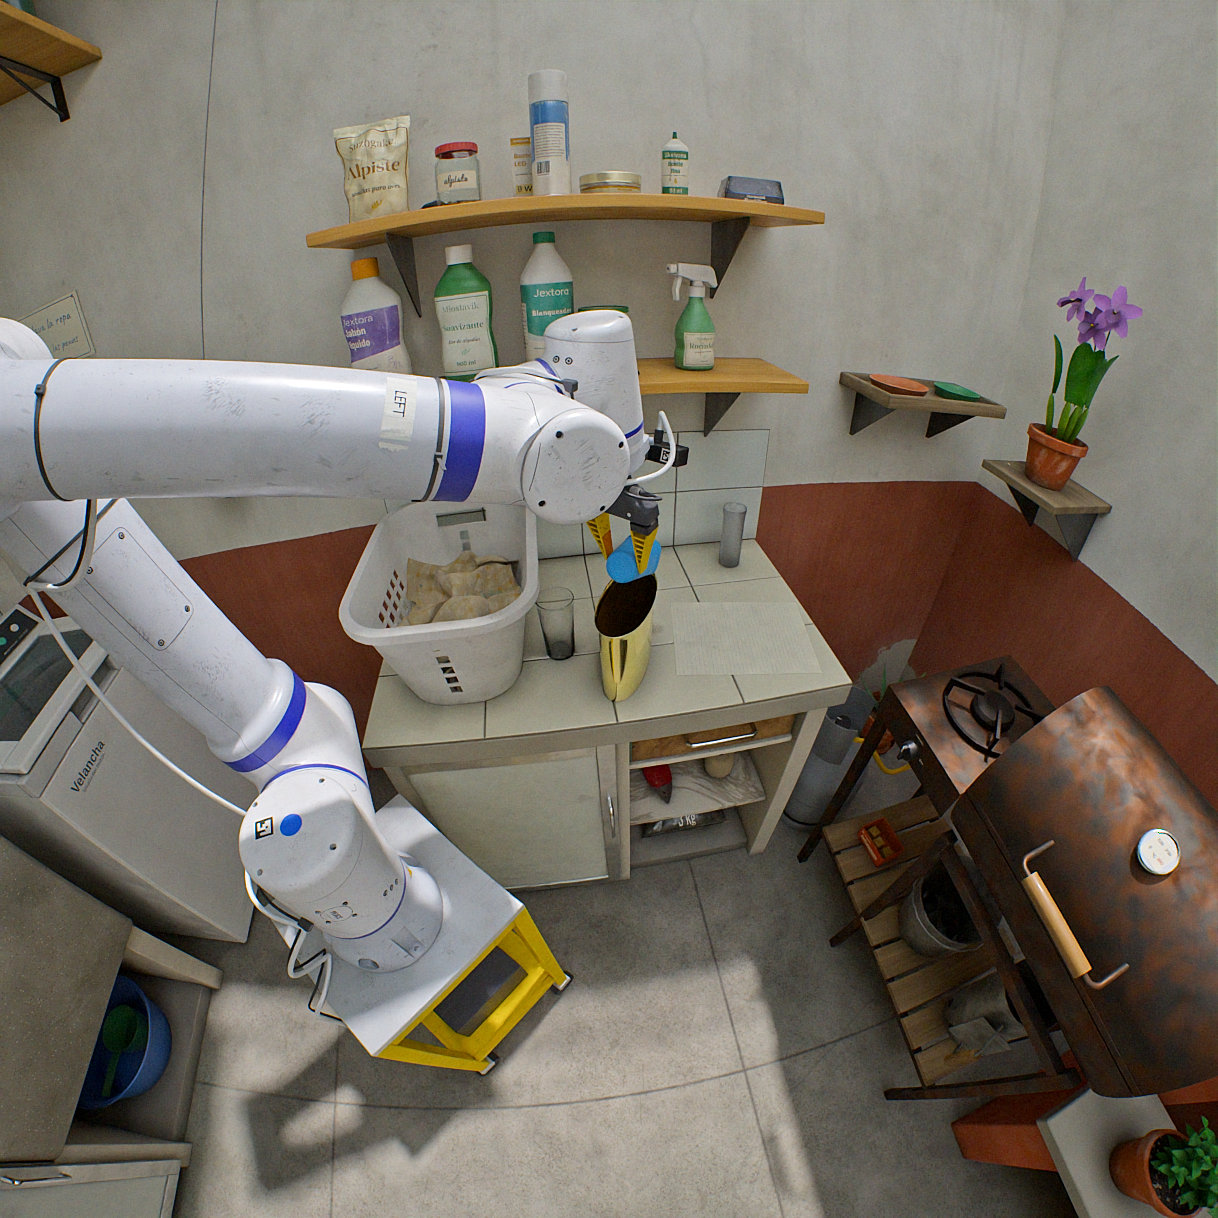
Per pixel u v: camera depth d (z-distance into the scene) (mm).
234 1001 928
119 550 338
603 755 900
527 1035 982
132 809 788
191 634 418
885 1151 675
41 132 379
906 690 876
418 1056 563
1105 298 607
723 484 1175
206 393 234
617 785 1004
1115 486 809
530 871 1194
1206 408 549
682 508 1199
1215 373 513
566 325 496
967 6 489
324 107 543
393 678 911
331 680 1356
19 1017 385
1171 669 700
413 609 956
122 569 341
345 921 472
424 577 1051
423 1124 770
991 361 1045
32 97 336
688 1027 997
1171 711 697
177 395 223
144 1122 578
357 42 482
